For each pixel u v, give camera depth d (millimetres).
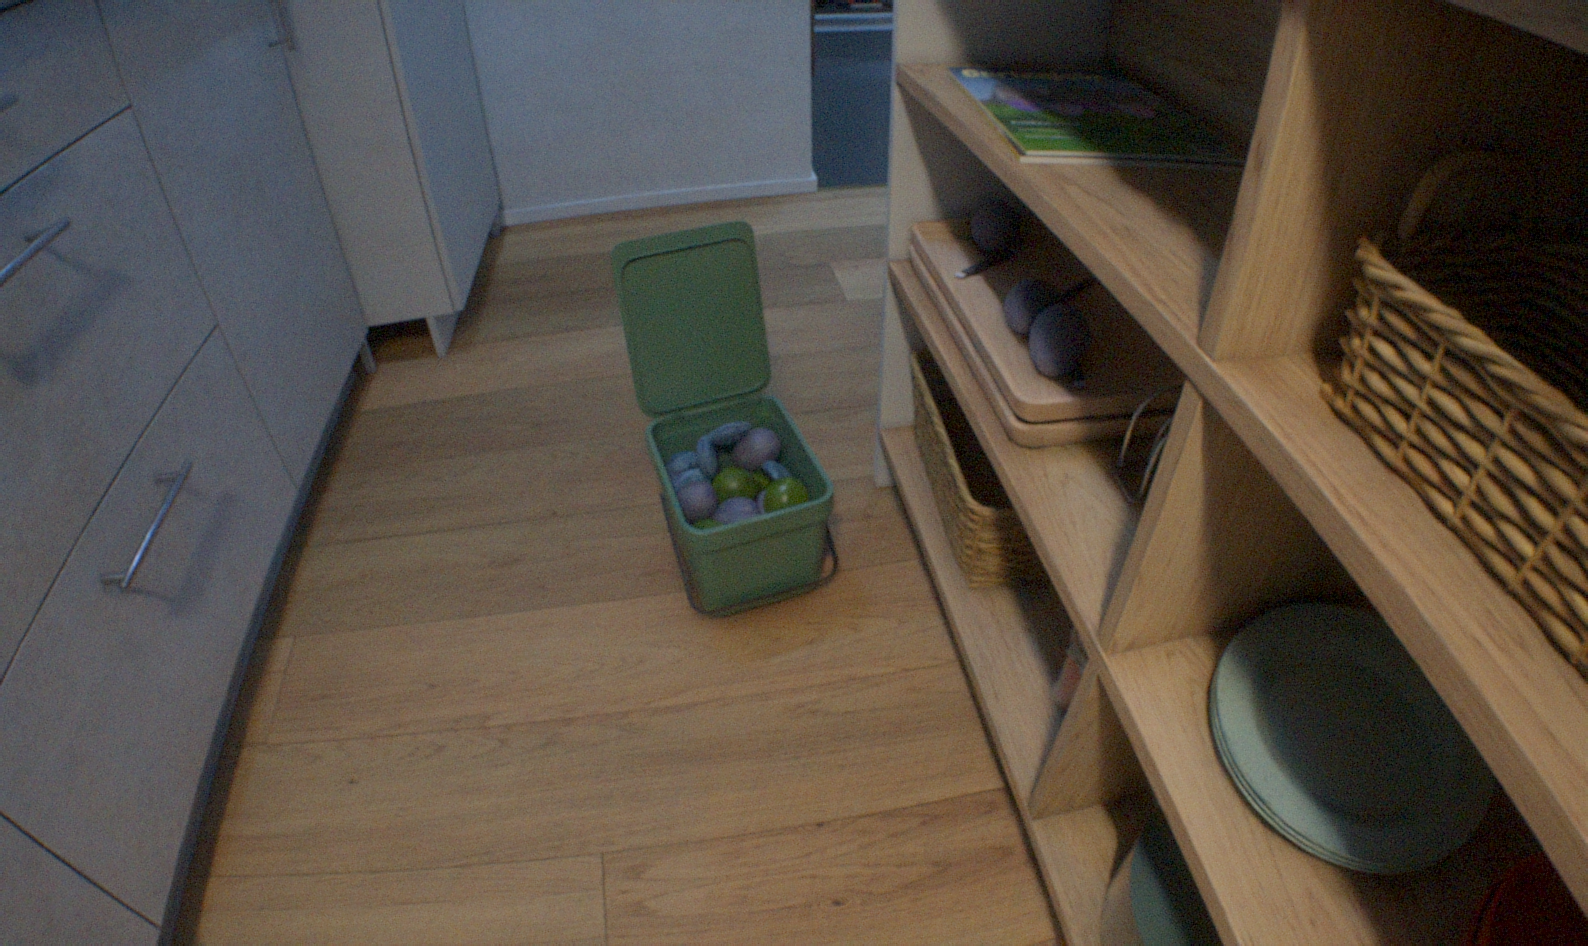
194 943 751
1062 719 862
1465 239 353
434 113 1462
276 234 1170
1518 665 259
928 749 973
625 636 1111
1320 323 412
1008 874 847
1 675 537
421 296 1561
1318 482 343
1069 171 627
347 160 1352
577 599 1161
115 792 658
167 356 858
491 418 1492
